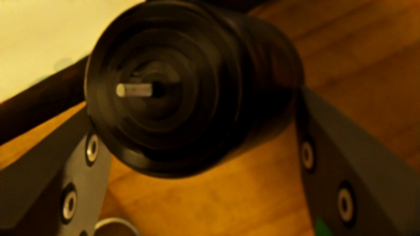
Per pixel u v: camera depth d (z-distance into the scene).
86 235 0.109
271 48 0.098
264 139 0.106
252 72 0.083
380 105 0.182
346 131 0.087
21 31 0.185
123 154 0.099
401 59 0.183
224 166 0.197
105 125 0.101
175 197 0.200
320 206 0.093
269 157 0.192
